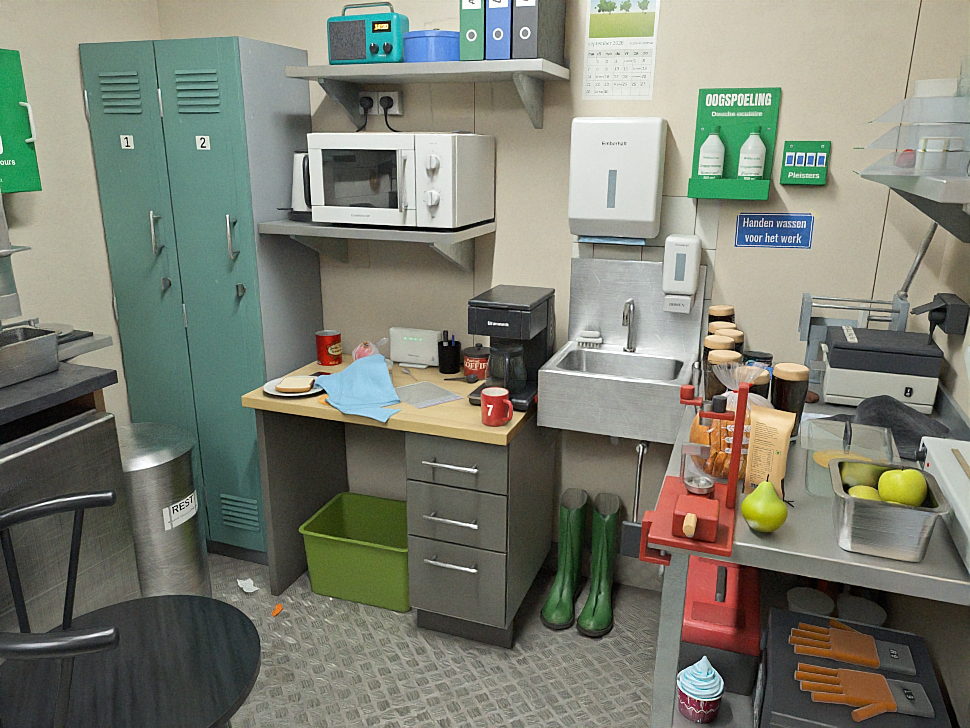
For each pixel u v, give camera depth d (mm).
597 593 2438
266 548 2654
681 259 2145
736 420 1244
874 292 2099
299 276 2579
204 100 2232
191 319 2482
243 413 2517
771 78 2040
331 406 2198
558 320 2445
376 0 2359
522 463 2186
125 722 1418
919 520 1125
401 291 2616
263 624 2399
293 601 2521
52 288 2363
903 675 1462
